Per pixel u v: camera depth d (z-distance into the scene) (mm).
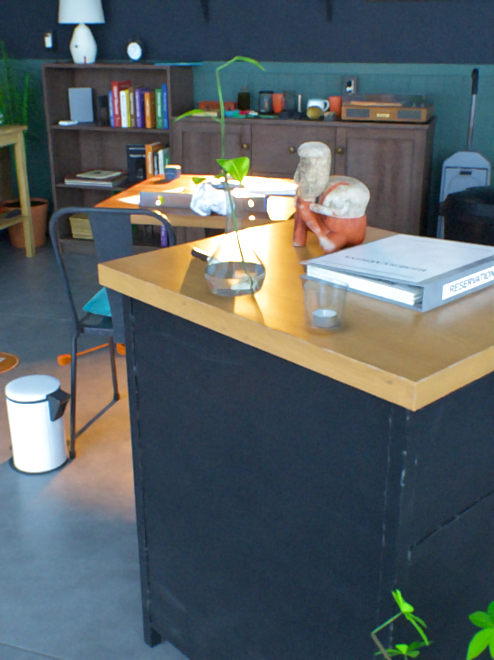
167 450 1604
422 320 1256
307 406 1262
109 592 2053
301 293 1382
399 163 4131
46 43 4898
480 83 4250
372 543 1230
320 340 1181
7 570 2137
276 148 4299
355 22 4342
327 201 1586
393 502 1169
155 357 1552
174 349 1496
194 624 1699
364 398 1166
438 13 4197
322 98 4535
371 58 4379
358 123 4107
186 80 4640
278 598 1449
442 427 1188
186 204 2777
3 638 1902
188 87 4679
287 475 1342
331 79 4484
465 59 4233
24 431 2533
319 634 1386
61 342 3641
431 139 4296
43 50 4971
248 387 1360
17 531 2299
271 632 1493
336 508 1271
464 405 1216
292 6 4416
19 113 5174
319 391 1233
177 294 1387
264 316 1277
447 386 1098
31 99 5112
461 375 1117
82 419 2940
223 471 1478
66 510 2396
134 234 5102
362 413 1176
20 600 2026
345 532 1270
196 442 1520
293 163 4298
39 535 2281
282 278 1462
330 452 1249
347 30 4369
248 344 1332
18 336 3712
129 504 2424
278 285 1424
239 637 1580
